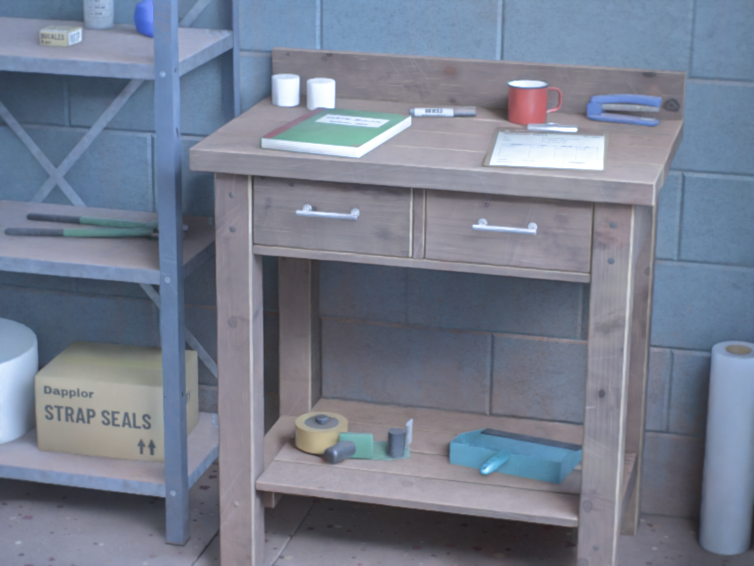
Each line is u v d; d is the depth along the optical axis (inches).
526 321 162.10
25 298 173.80
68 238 158.98
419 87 156.64
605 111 153.29
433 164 137.07
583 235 136.69
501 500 146.59
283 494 167.85
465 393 165.53
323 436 153.66
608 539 143.18
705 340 158.54
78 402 160.55
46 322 174.00
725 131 152.82
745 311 156.93
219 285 145.00
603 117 150.88
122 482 157.48
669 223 156.27
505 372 163.99
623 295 137.05
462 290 162.71
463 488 148.70
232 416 148.14
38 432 162.29
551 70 153.39
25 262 153.52
